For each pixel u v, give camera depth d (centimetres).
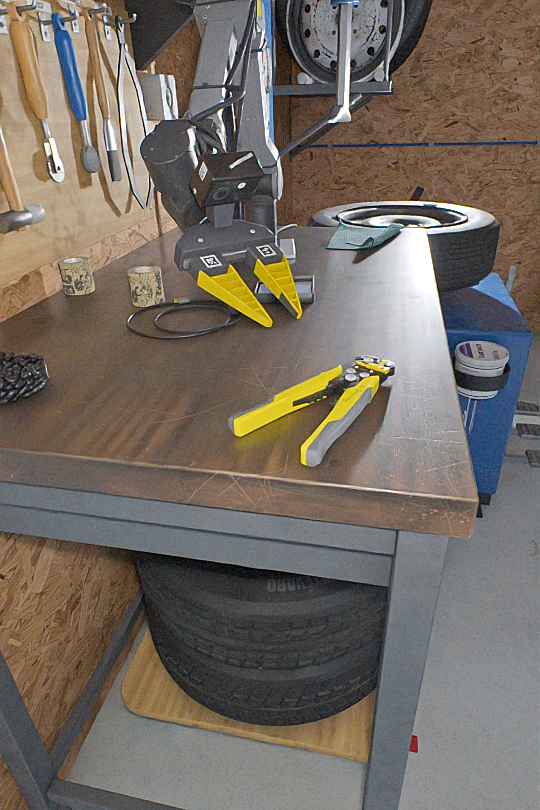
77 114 80.8
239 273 93.3
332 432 44.5
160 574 88.6
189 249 57.1
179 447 45.5
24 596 85.4
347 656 92.5
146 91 109.8
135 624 128.9
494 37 234.5
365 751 93.7
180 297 82.1
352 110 251.3
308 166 276.3
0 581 79.5
